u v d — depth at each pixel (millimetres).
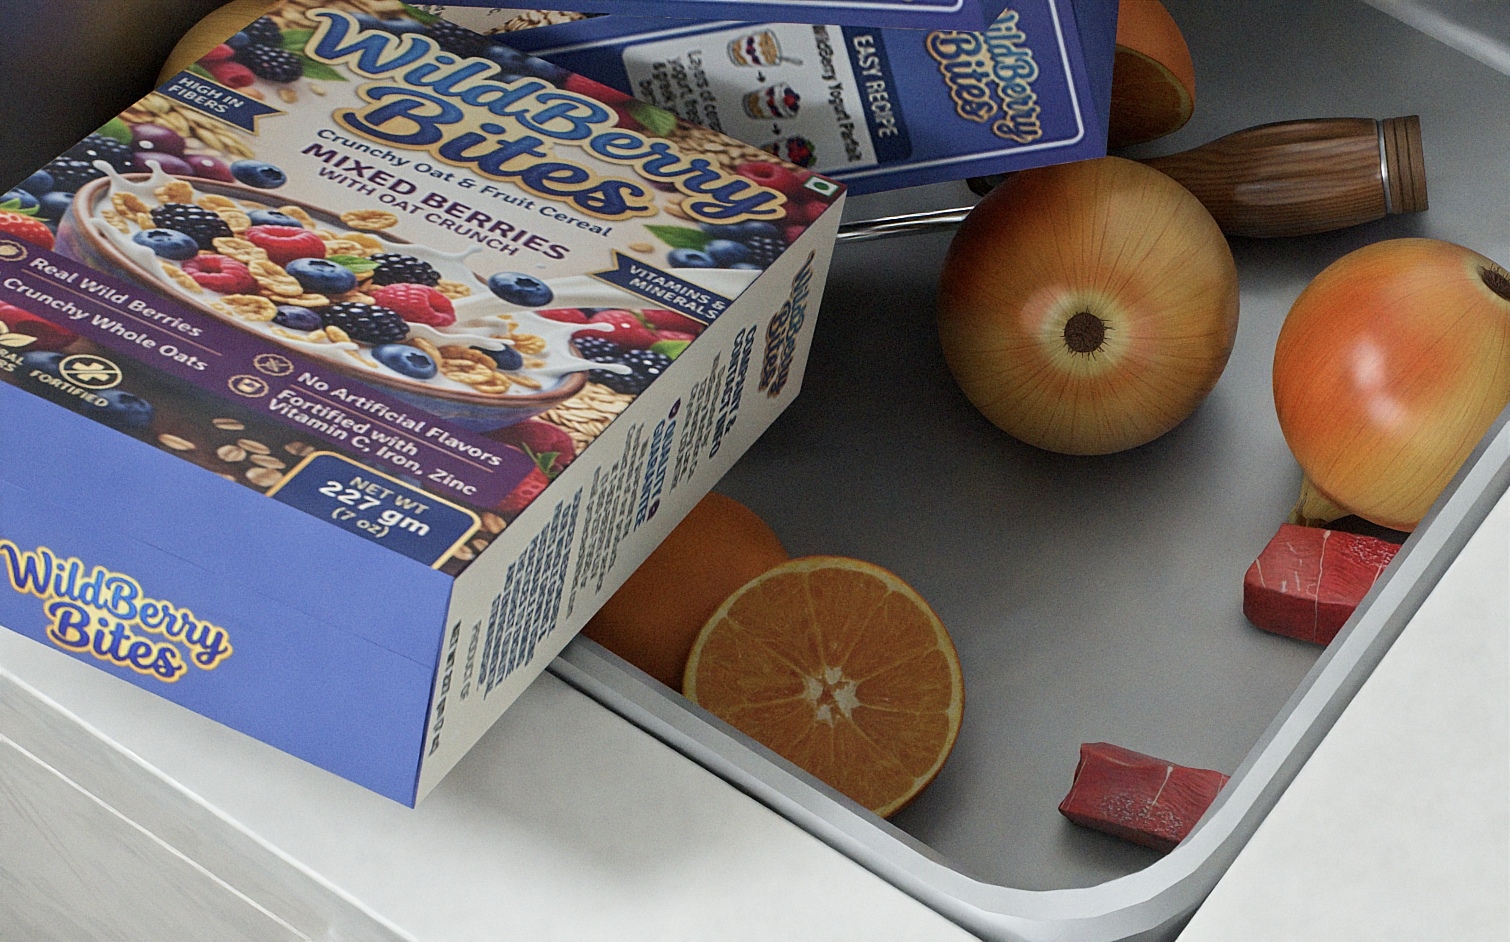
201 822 842
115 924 1180
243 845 834
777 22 891
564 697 829
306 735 774
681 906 807
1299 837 802
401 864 816
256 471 749
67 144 1023
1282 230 1039
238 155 837
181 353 773
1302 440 968
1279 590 986
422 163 853
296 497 745
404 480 758
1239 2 1085
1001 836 982
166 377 766
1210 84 1074
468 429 777
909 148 933
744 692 965
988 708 998
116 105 1032
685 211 864
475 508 757
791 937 802
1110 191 973
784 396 916
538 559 784
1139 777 968
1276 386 976
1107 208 969
